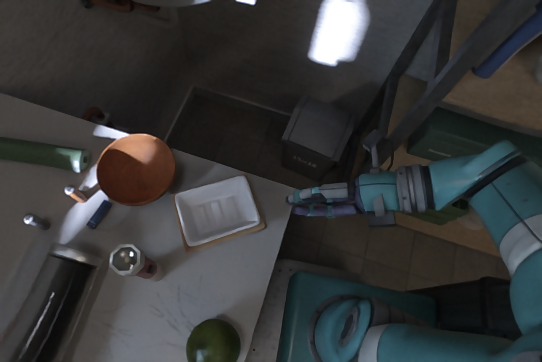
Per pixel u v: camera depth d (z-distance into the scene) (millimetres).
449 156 998
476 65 704
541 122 685
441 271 1448
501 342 218
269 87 1480
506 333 452
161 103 1373
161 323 476
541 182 279
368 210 405
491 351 209
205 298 492
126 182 538
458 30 769
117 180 531
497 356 197
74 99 855
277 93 1500
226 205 523
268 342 1079
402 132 840
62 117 586
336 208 454
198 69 1526
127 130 993
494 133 921
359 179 396
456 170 358
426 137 950
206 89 1637
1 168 545
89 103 922
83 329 465
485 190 309
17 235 507
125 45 997
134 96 1148
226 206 522
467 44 579
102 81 947
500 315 471
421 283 1424
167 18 1190
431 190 369
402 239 1490
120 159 537
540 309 189
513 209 258
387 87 1164
